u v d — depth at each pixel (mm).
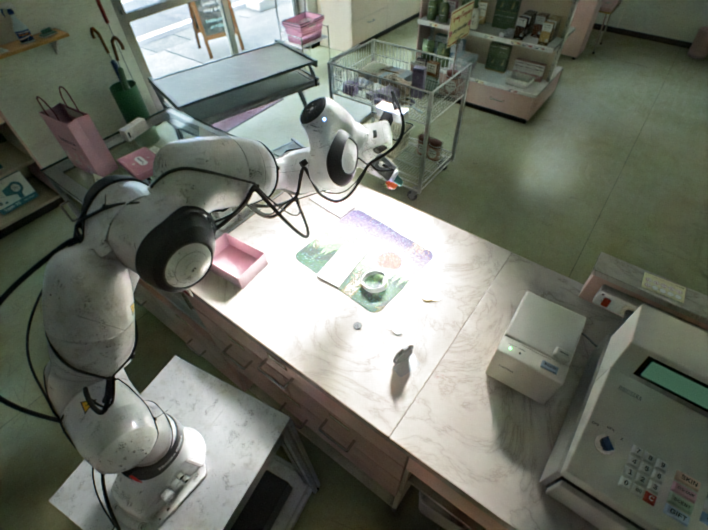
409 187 2638
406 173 2931
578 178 2852
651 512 599
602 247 2396
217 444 915
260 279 1095
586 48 4451
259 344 986
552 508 718
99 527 807
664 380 670
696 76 3946
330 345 954
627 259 2327
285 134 3332
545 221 2558
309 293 1059
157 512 814
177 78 2217
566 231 2493
